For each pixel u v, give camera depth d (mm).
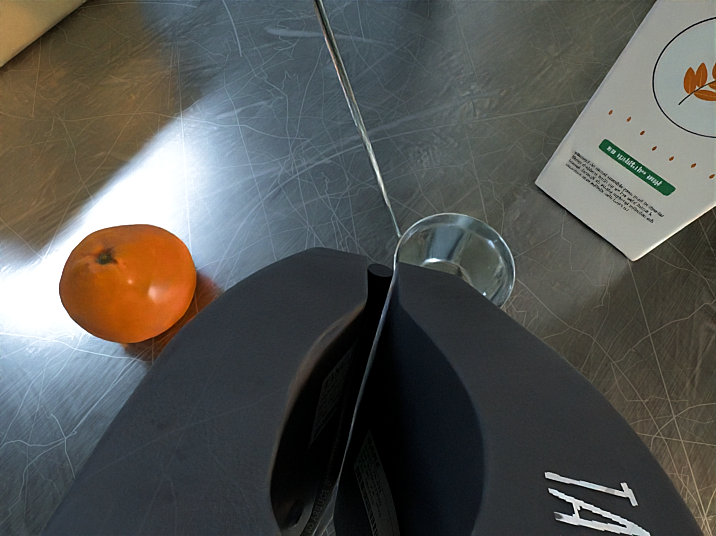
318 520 128
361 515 102
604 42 320
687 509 52
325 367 76
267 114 296
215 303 70
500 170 281
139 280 205
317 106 298
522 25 326
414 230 229
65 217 267
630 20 328
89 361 237
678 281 256
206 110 296
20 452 221
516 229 267
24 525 210
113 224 266
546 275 256
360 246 262
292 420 66
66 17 371
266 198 273
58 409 228
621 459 57
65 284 206
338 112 297
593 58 315
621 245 256
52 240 262
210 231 265
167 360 56
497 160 284
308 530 128
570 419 61
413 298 87
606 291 253
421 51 316
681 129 189
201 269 256
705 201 203
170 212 269
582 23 327
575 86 306
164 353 58
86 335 242
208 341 61
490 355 72
